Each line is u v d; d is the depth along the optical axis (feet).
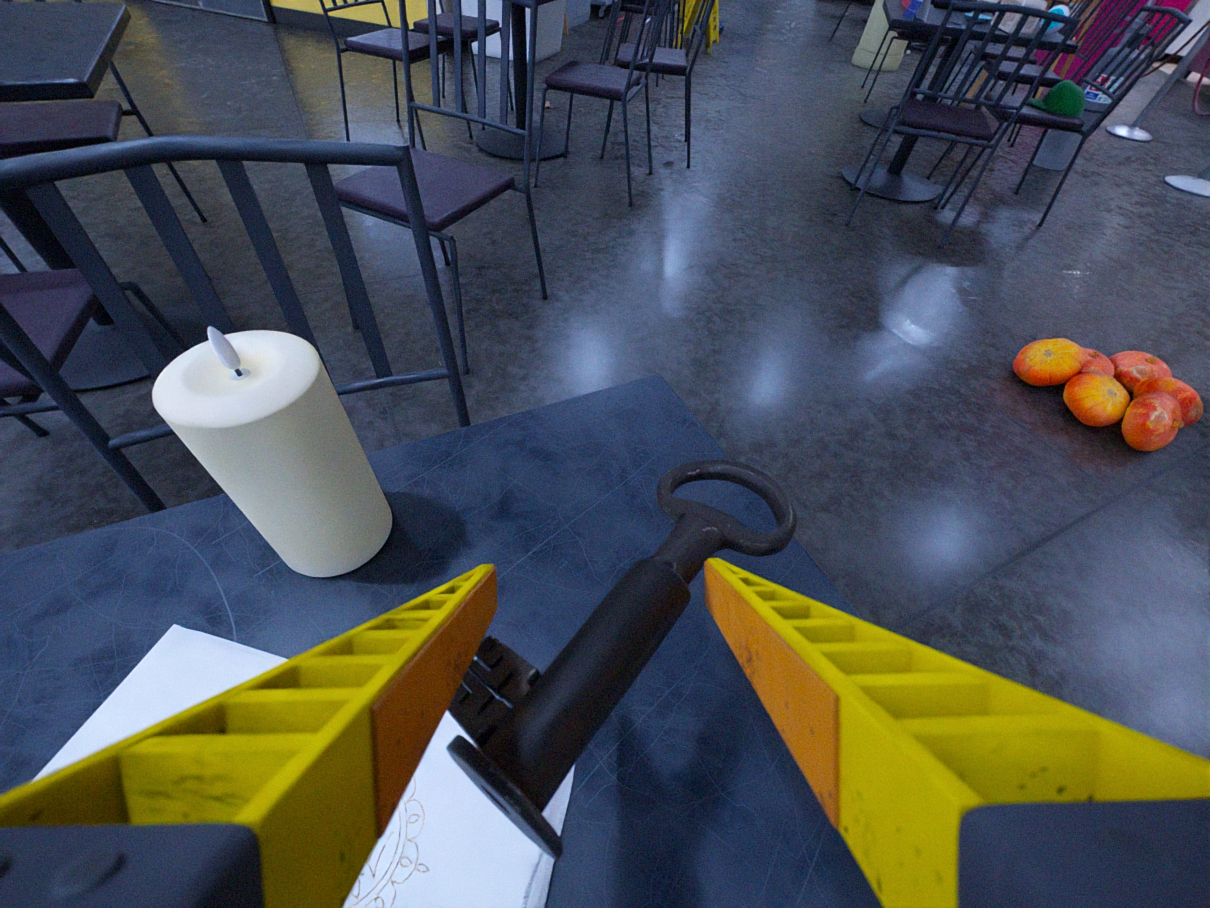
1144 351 6.311
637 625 0.469
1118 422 5.356
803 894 0.778
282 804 0.181
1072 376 5.386
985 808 0.165
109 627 0.964
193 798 0.212
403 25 4.533
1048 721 0.215
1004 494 4.567
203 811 0.213
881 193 9.029
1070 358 5.341
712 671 0.991
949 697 0.252
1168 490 4.748
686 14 15.507
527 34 12.992
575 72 7.462
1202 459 5.067
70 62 3.200
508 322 5.755
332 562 1.019
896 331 6.207
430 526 1.161
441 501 1.208
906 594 3.827
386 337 5.418
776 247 7.465
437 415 4.711
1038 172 10.594
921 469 4.698
